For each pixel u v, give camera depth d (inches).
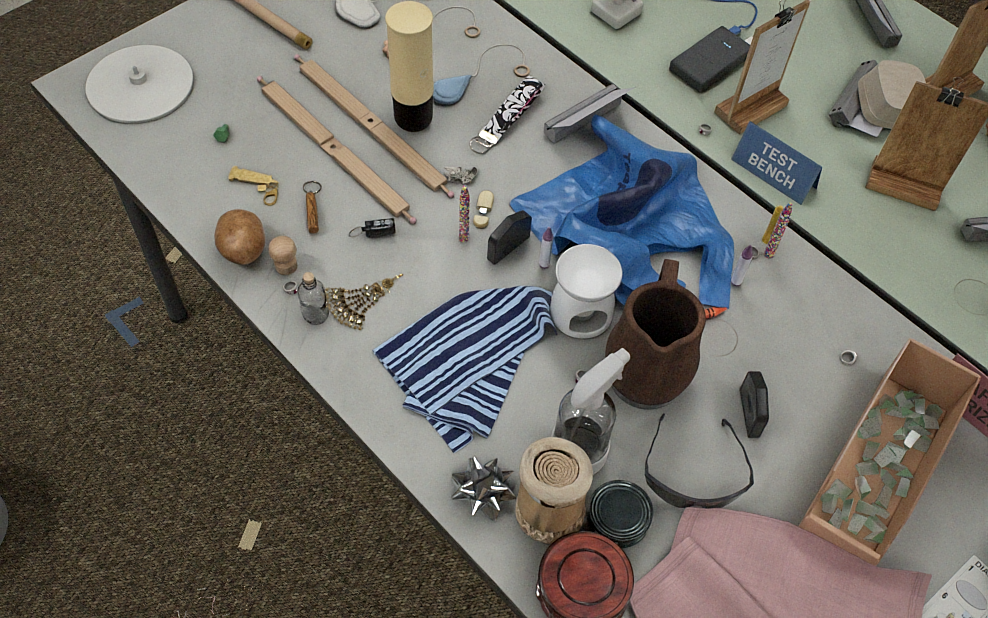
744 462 57.90
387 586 82.96
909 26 77.49
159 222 65.49
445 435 58.02
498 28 75.83
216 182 67.25
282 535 84.92
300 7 76.29
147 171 67.53
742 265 62.45
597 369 51.05
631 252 61.88
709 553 54.88
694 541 54.09
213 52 73.51
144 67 72.00
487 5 77.10
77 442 88.69
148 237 84.77
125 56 72.53
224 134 68.53
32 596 81.52
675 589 53.72
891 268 65.43
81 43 114.15
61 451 88.19
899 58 75.62
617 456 57.83
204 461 88.17
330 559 83.98
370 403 59.06
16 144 106.12
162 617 81.01
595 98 70.76
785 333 62.56
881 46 76.22
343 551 84.37
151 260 87.21
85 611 81.04
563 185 67.79
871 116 70.48
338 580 83.08
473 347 60.82
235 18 75.43
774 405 59.90
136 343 94.07
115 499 86.06
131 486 86.73
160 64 72.22
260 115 70.48
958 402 58.30
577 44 75.22
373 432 58.09
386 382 59.82
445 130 70.34
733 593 52.45
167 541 84.30
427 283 63.60
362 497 86.93
